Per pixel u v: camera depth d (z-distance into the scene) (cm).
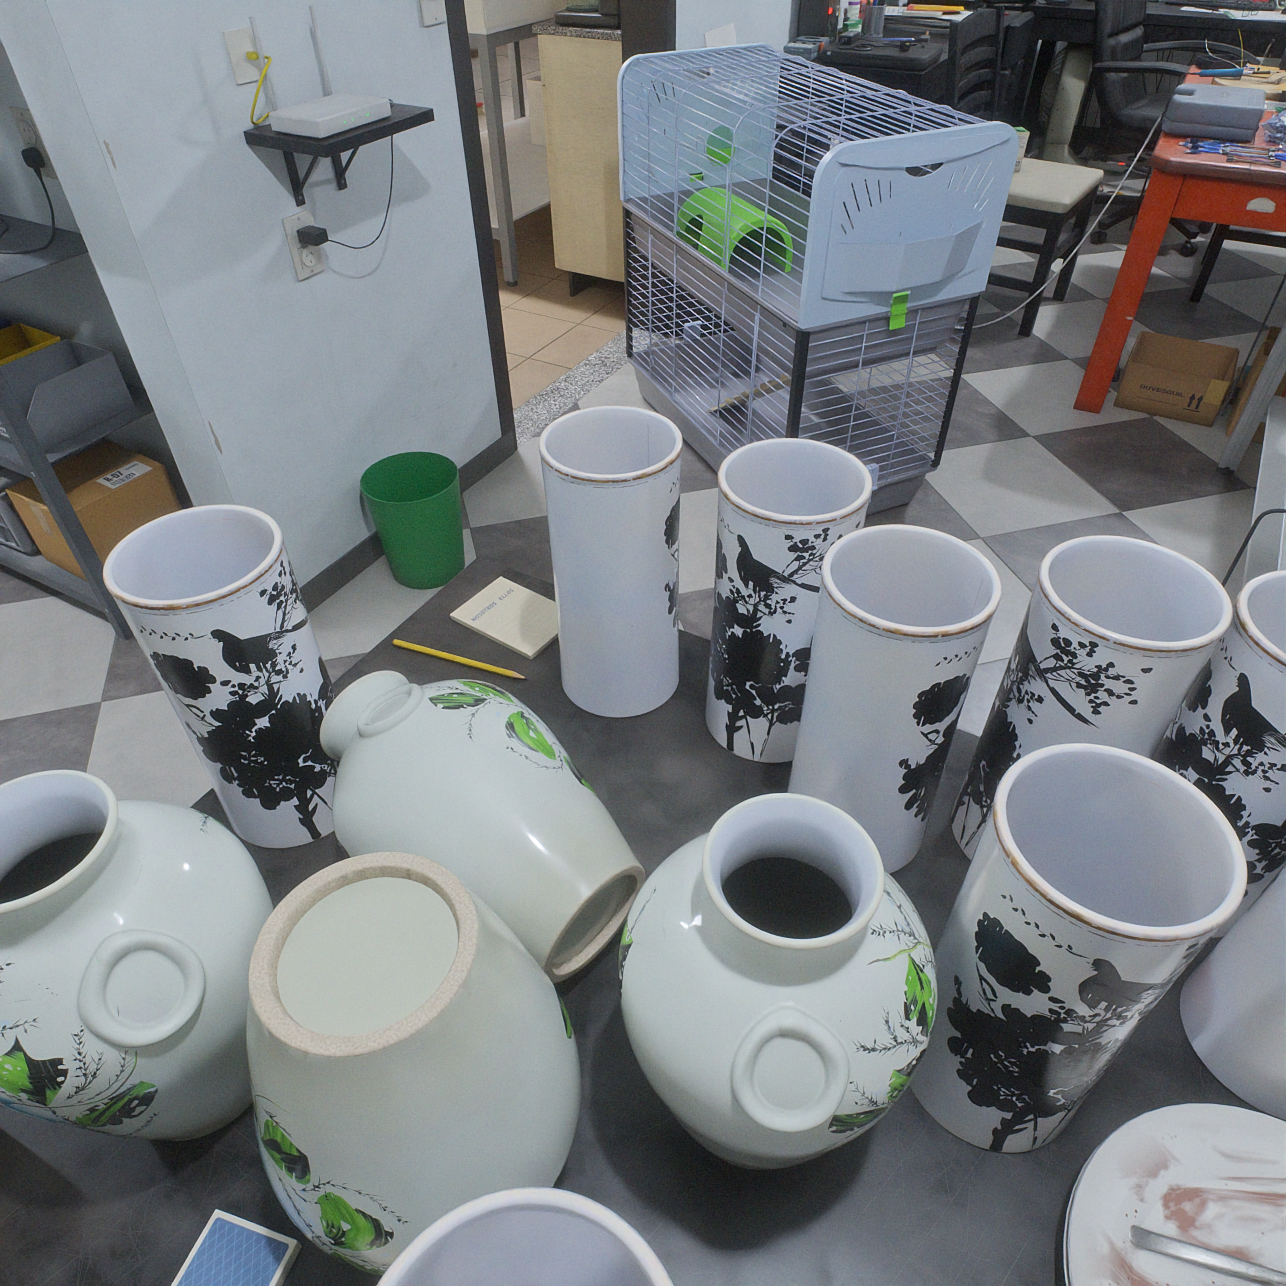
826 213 181.9
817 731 70.4
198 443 184.1
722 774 86.3
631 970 50.1
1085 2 426.7
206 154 161.3
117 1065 48.3
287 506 204.5
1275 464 222.9
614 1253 36.1
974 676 203.0
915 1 400.0
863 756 68.1
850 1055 45.2
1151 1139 60.2
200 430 180.8
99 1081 48.4
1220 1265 55.6
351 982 42.3
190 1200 60.1
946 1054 58.9
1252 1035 61.3
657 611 84.4
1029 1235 58.2
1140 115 372.7
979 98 322.7
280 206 177.8
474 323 240.3
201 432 181.1
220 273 171.2
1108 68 366.6
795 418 212.5
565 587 83.2
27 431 178.9
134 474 211.3
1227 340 329.6
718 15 297.0
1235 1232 57.4
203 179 162.3
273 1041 40.0
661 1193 60.2
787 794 49.1
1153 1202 58.5
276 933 43.3
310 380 198.4
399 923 44.5
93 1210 59.7
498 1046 43.9
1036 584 64.2
